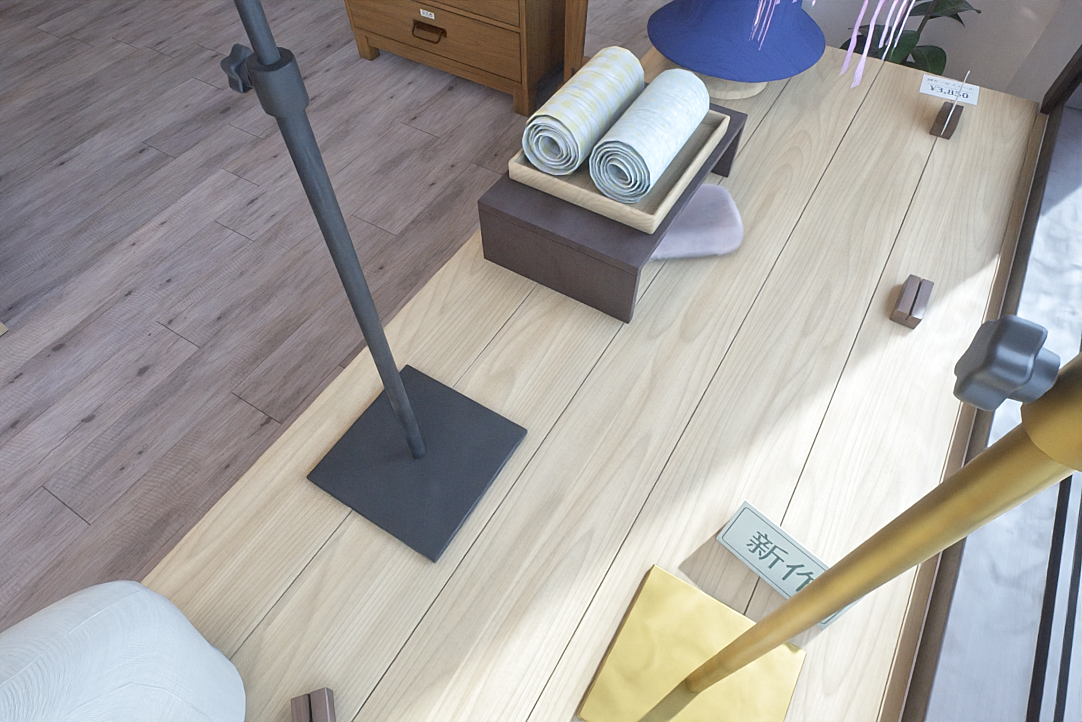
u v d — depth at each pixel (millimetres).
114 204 1649
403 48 1915
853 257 822
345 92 1940
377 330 469
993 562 551
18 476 1197
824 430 673
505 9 1618
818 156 944
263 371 1333
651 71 1084
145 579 590
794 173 922
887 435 669
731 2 904
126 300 1453
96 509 1157
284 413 1272
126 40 2137
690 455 658
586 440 670
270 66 294
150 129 1839
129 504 1162
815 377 713
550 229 715
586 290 757
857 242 838
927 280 770
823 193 895
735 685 523
